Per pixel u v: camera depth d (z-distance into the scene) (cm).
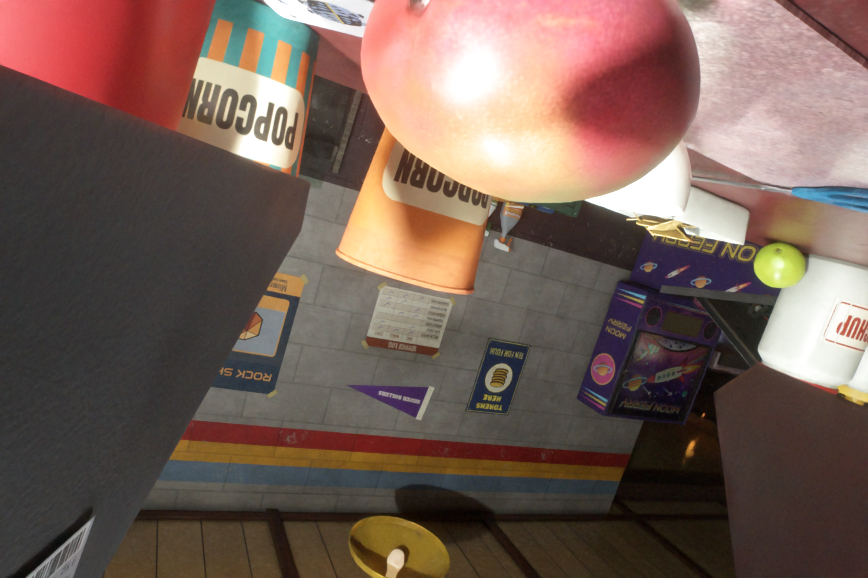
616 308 325.1
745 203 59.3
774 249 81.5
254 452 273.8
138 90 12.5
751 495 7.6
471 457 330.8
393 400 298.0
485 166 16.9
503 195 18.9
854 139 28.7
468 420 322.3
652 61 15.2
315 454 287.9
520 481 352.5
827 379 84.0
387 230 43.0
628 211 70.1
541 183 17.6
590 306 336.7
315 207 253.8
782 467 7.3
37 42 10.7
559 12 14.1
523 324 319.7
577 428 360.4
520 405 335.3
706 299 286.8
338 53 46.3
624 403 323.8
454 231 43.5
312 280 262.5
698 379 345.7
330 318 271.2
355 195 259.8
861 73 21.3
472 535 320.2
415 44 15.6
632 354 315.6
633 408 328.2
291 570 245.9
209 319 5.6
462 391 315.0
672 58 15.7
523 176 17.1
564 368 341.7
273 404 271.2
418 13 15.4
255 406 267.7
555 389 343.3
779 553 6.8
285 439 278.7
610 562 334.2
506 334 316.7
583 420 360.6
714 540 404.9
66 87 11.3
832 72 21.9
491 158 16.5
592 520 380.1
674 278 303.8
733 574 363.2
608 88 15.1
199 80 37.7
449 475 327.7
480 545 312.5
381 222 43.2
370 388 290.4
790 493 7.0
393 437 304.6
